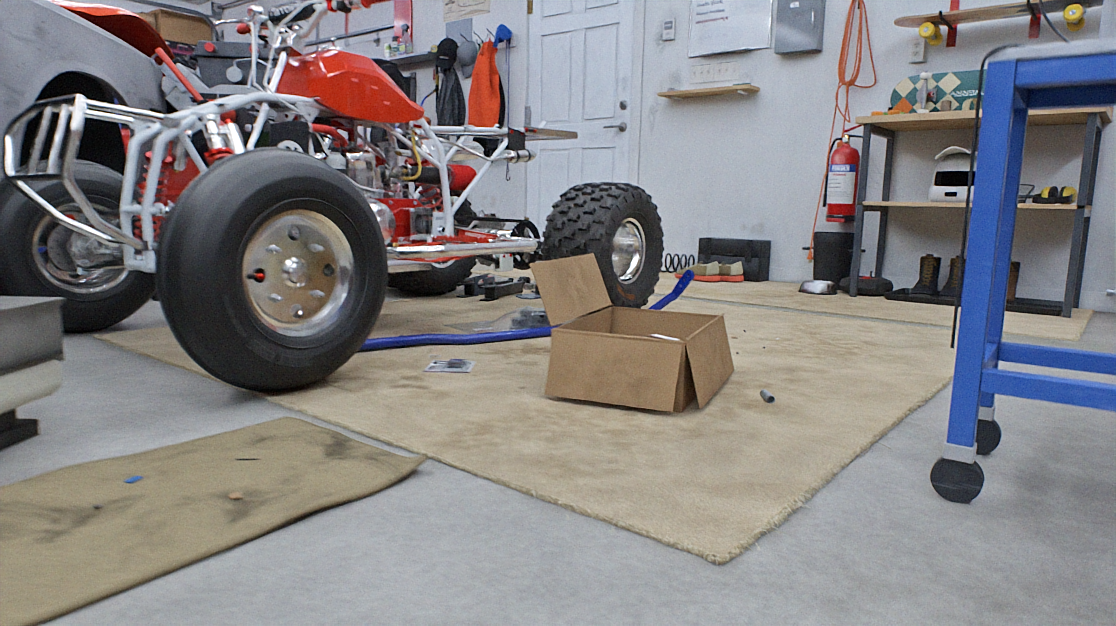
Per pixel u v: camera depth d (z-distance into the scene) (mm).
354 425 1361
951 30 3475
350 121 2340
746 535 944
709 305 3099
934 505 1067
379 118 2211
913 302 3352
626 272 2721
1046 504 1080
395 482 1091
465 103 5628
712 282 4026
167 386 1628
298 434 1283
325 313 1612
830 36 3849
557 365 1560
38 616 721
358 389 1616
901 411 1538
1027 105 1190
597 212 2482
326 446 1229
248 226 1402
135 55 2927
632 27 4614
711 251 4243
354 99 2132
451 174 2532
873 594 817
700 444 1297
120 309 2228
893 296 3397
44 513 959
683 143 4468
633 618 759
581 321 1739
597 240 2452
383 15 7592
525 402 1542
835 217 3763
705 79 4325
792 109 4019
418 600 784
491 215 3042
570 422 1409
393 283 3187
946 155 3562
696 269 4075
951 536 966
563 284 1704
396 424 1372
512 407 1502
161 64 3297
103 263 1997
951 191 3204
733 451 1264
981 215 1012
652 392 1471
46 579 790
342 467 1139
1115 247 3182
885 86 3704
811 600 801
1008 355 1246
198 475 1099
